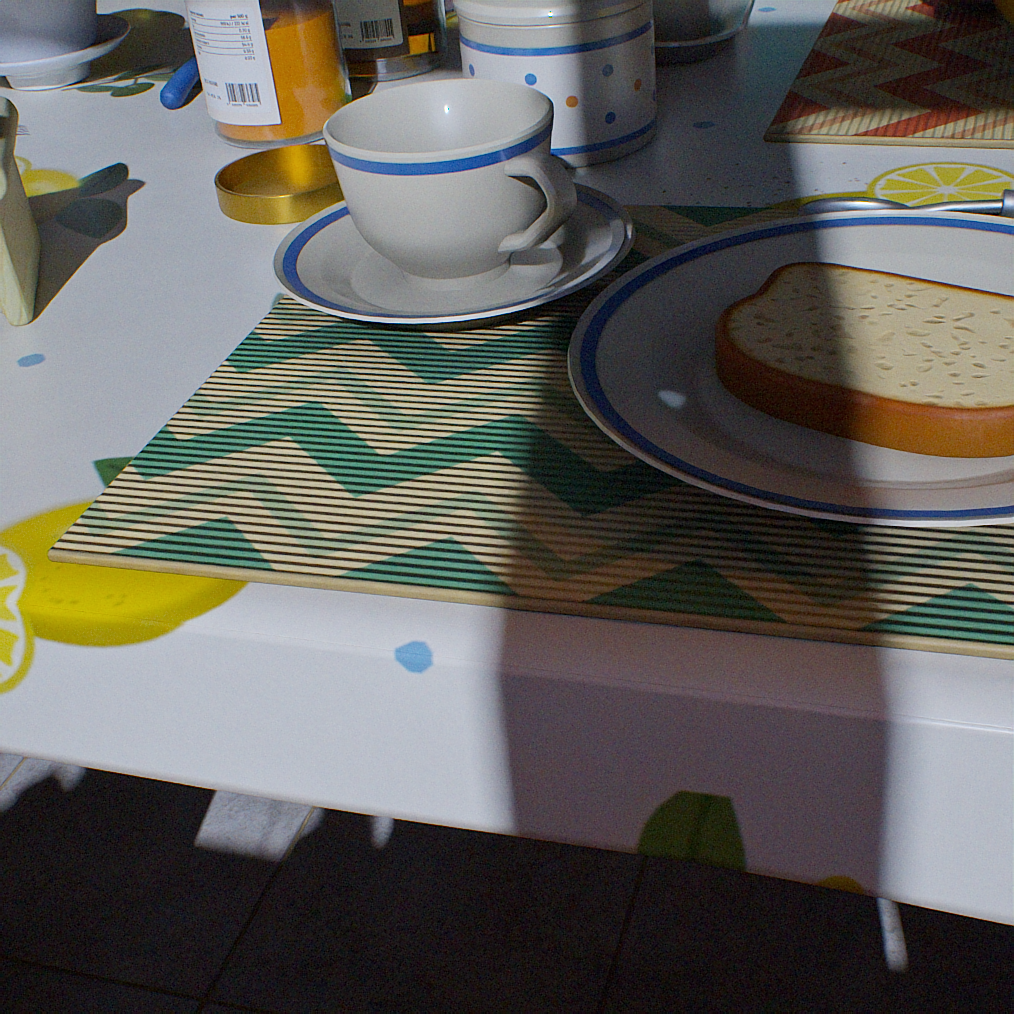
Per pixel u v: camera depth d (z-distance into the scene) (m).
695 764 0.362
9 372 0.530
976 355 0.424
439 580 0.390
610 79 0.636
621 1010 1.174
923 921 1.223
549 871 1.305
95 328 0.556
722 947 1.218
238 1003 1.213
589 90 0.635
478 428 0.457
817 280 0.475
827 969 1.190
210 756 0.415
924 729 0.337
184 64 0.800
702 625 0.368
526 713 0.370
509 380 0.483
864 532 0.392
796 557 0.385
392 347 0.511
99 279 0.596
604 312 0.475
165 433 0.472
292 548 0.409
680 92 0.736
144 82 0.835
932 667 0.350
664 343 0.467
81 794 1.443
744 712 0.350
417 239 0.504
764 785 0.359
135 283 0.589
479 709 0.374
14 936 1.295
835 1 0.854
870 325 0.446
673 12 0.767
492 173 0.490
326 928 1.272
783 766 0.354
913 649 0.355
